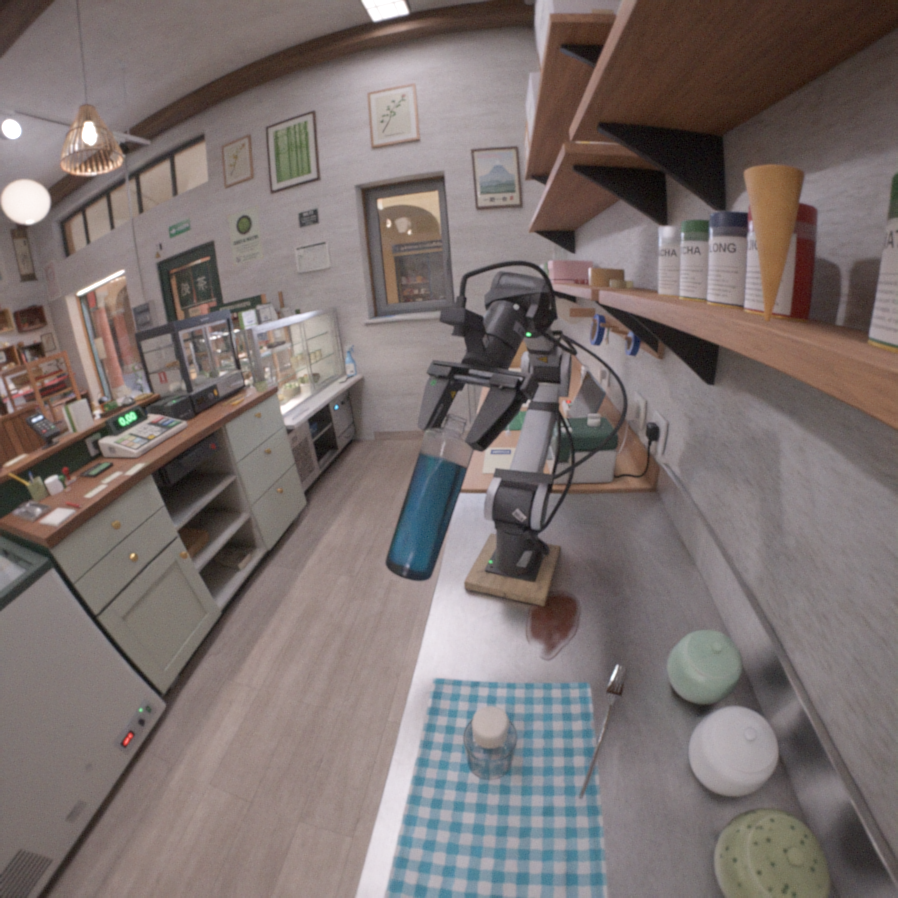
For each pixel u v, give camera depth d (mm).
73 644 746
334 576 1887
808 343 140
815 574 293
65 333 3578
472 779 323
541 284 435
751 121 305
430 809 292
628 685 408
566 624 521
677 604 516
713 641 367
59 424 1933
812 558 302
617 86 299
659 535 677
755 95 248
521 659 475
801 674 280
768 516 399
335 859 681
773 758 221
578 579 605
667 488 744
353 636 1521
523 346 1945
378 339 3108
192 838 663
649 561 617
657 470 816
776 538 376
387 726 1124
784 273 224
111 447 1227
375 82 2125
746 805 227
